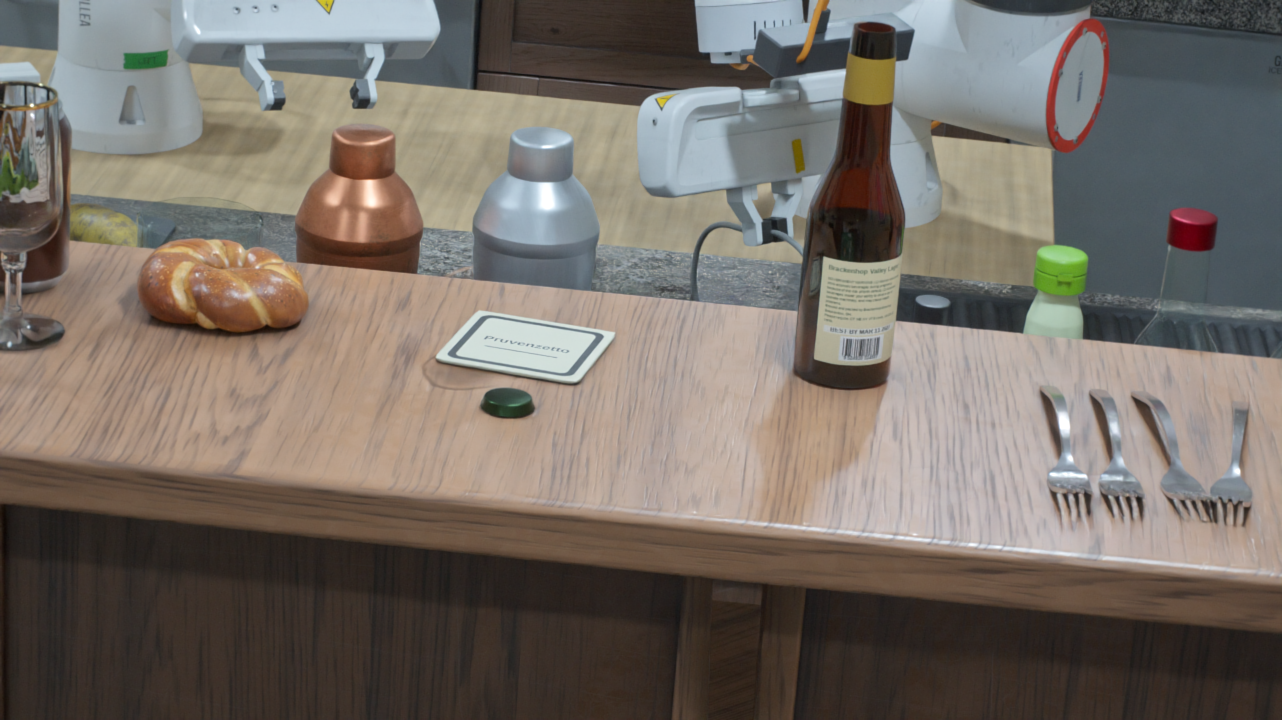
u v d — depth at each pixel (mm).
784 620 2336
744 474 2119
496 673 2380
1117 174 3978
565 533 2066
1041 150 3356
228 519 2081
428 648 2377
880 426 2205
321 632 2380
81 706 2415
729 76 4003
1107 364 2334
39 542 2374
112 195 3046
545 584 2354
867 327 2243
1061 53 2979
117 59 3135
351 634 2379
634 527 2061
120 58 3135
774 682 2352
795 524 2058
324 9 2654
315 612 2375
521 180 2470
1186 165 3968
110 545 2371
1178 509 2117
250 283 2264
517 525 2066
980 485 2130
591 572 2348
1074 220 4001
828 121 2688
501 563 2351
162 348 2238
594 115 3353
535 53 4012
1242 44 3914
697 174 2620
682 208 3121
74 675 2407
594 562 2071
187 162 3142
